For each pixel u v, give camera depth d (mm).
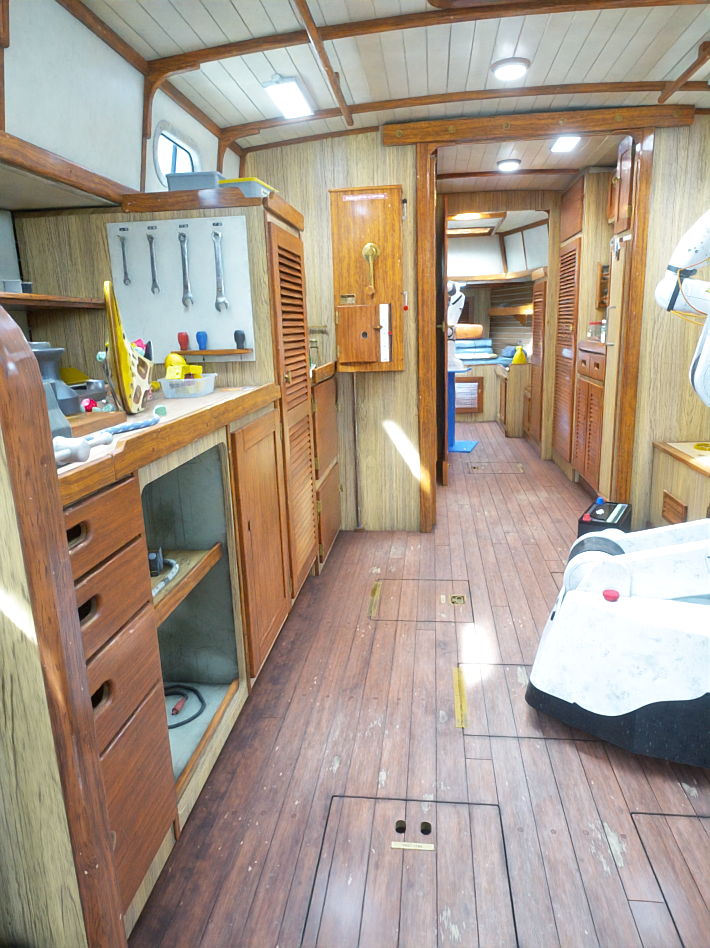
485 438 5737
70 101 1614
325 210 2951
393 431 3159
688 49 2122
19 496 501
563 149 3311
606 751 1564
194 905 1184
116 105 1830
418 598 2466
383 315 2905
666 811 1369
